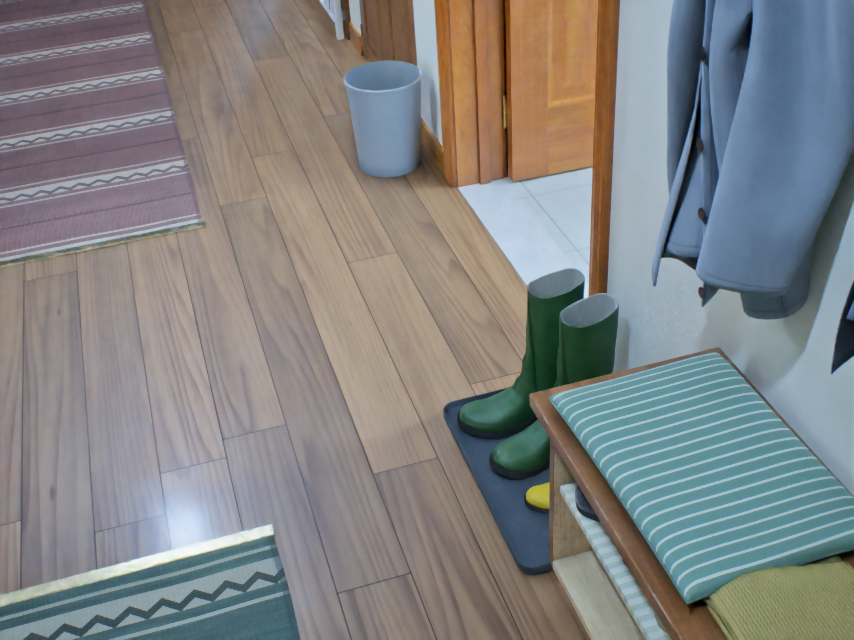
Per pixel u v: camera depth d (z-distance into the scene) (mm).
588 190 3220
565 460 1632
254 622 1965
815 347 1556
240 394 2520
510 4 2952
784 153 1351
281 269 2959
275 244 3070
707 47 1339
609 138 2077
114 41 4486
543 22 3011
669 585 1406
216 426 2431
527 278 2850
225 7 4768
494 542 2096
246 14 4676
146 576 2071
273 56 4255
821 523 1423
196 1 4858
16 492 2292
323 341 2673
